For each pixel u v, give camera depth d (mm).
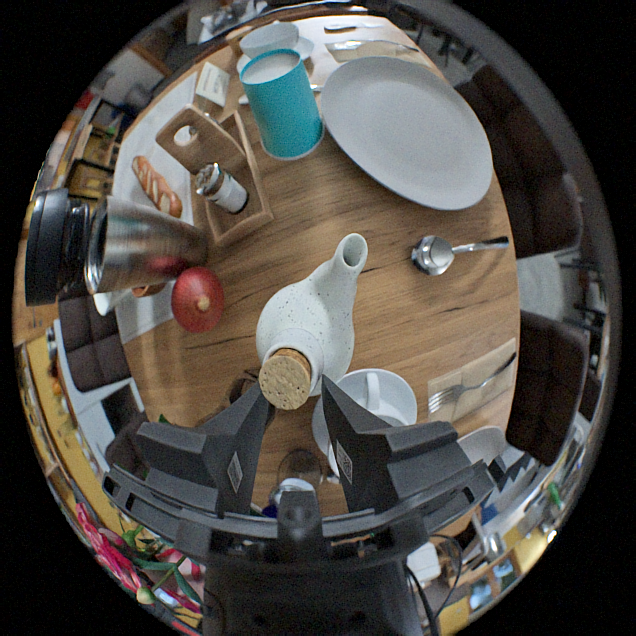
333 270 108
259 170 211
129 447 323
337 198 211
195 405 275
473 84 130
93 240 86
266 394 89
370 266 220
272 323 128
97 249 95
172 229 154
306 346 99
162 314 255
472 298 212
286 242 224
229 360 254
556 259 717
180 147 116
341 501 284
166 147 104
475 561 180
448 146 173
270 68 94
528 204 168
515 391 321
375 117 179
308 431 261
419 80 149
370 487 53
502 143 162
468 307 215
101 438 583
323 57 165
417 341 228
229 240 214
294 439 266
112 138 612
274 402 89
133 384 1085
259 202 193
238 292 238
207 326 196
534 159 102
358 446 65
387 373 219
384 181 181
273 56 89
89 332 282
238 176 209
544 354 213
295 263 227
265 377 88
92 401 609
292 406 89
